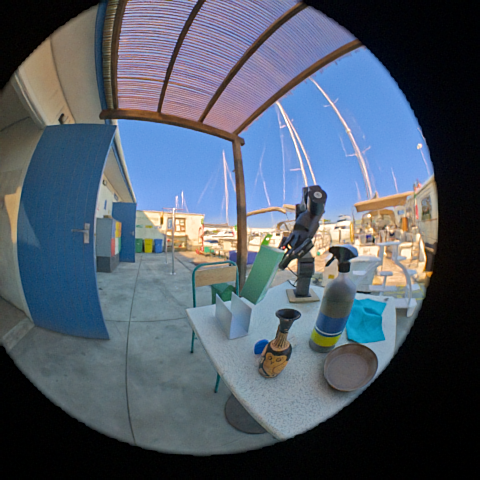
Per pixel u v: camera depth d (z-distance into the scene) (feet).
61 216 2.218
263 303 1.478
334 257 0.664
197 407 0.706
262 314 1.216
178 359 2.169
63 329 1.536
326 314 0.496
